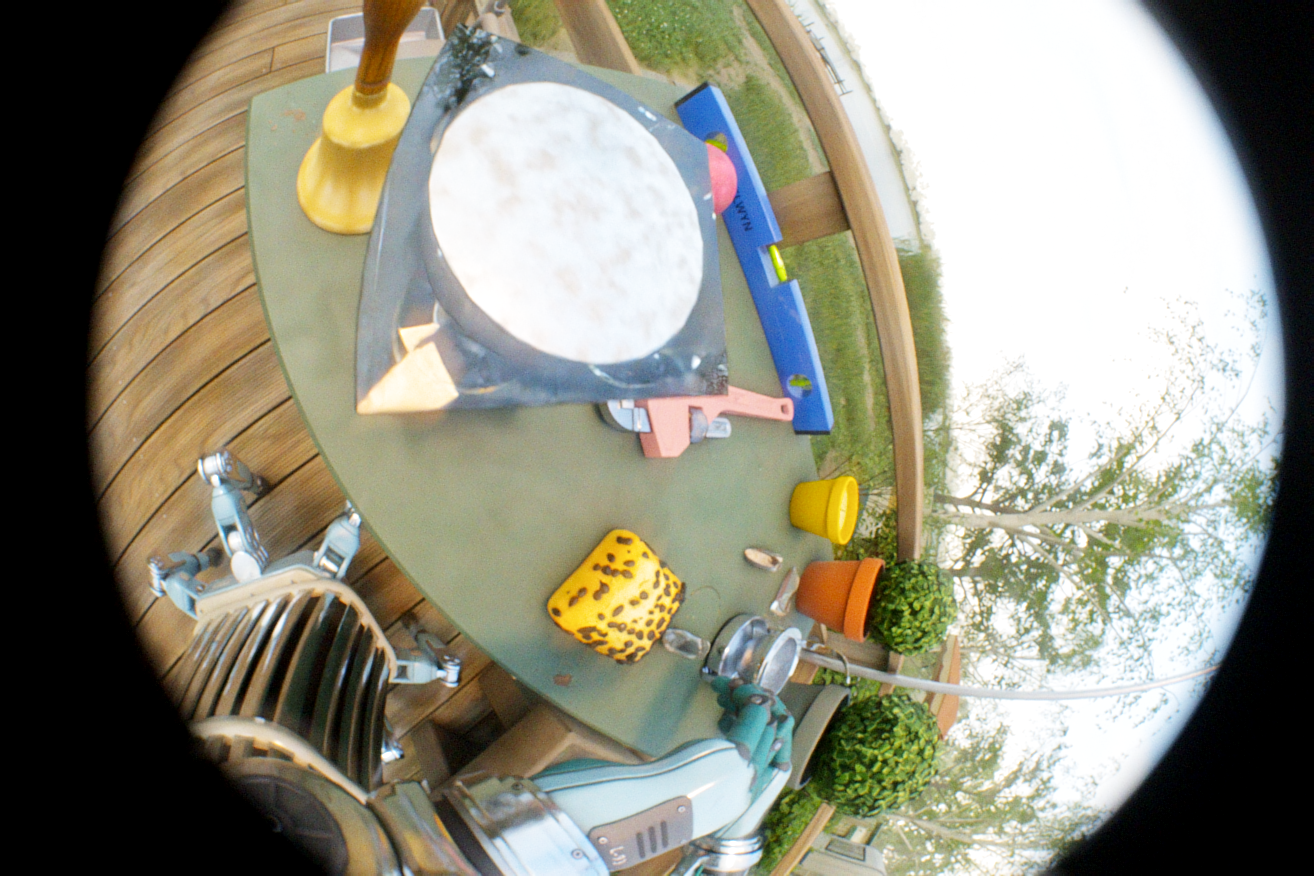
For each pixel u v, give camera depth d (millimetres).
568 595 182
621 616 177
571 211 54
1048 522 3594
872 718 226
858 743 204
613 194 61
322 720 109
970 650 9394
